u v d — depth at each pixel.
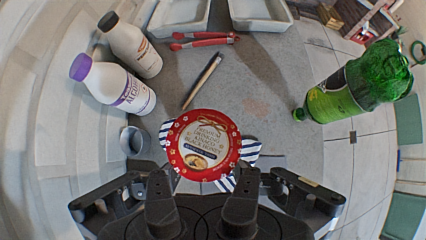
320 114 0.153
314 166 0.236
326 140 1.049
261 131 0.254
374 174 0.924
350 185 0.947
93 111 0.168
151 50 0.226
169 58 0.288
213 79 0.274
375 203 0.837
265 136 0.252
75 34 0.099
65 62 0.097
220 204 0.054
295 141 0.247
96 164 0.166
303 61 0.274
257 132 0.254
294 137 0.248
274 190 0.083
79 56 0.096
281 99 0.262
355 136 1.042
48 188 0.061
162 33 0.278
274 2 0.289
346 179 0.965
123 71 0.164
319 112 0.153
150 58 0.231
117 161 0.224
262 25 0.264
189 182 0.244
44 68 0.062
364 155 0.984
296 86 0.265
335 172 0.991
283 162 0.241
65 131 0.109
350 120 1.060
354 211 0.877
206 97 0.268
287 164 0.241
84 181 0.131
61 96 0.100
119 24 0.140
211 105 0.265
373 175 0.924
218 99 0.267
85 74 0.105
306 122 0.252
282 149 0.246
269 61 0.276
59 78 0.092
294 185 0.064
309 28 1.257
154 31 0.265
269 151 0.247
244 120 0.258
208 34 0.271
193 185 0.243
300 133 0.249
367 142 1.004
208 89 0.271
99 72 0.126
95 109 0.173
